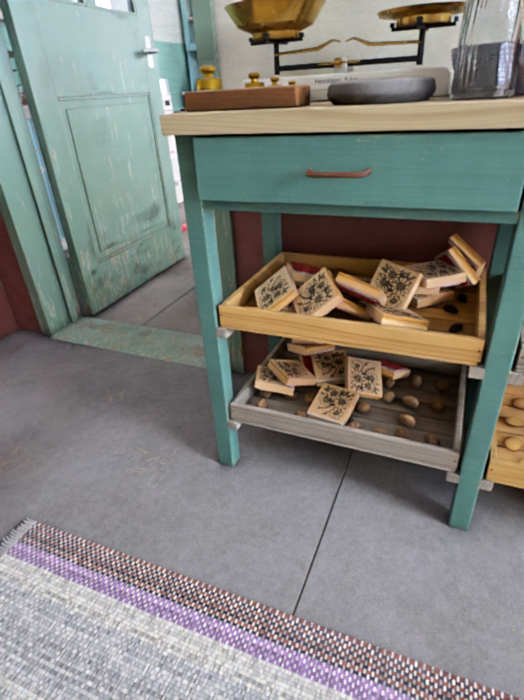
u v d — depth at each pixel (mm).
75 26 1668
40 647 789
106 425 1324
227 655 766
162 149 2267
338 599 841
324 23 963
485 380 770
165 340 1736
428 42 910
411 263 1075
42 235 1721
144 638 793
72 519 1033
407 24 773
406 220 1094
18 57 1495
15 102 1538
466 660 741
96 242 1936
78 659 769
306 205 745
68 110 1696
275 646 774
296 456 1172
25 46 1491
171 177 2374
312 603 837
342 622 804
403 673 725
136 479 1131
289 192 728
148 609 843
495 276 1009
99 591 873
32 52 1518
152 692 725
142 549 955
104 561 929
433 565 889
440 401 1044
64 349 1741
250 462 1162
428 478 1084
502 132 581
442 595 837
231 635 790
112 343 1737
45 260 1751
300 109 657
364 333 822
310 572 890
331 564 903
